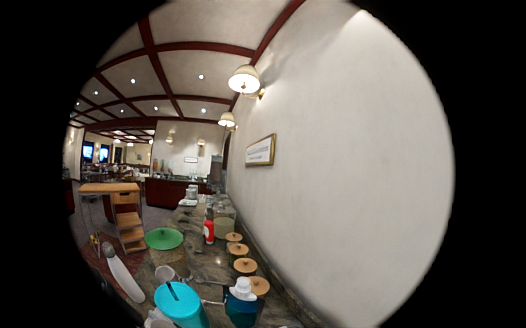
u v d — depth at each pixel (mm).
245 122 1196
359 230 178
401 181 108
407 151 95
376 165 163
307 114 365
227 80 1660
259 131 785
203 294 268
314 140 337
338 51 186
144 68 802
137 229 1143
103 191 585
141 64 680
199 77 1482
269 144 590
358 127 199
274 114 598
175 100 2118
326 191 285
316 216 304
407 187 95
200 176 3684
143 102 1824
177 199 2897
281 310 231
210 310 199
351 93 199
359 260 151
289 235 401
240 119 1485
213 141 3759
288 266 367
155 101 1966
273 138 563
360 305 77
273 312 223
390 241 103
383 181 146
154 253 306
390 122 123
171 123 3168
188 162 3511
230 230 748
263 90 767
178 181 2875
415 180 79
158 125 2987
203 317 101
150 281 209
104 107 997
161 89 1570
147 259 319
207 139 3682
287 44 458
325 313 140
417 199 70
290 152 452
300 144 399
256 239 675
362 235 167
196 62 1109
